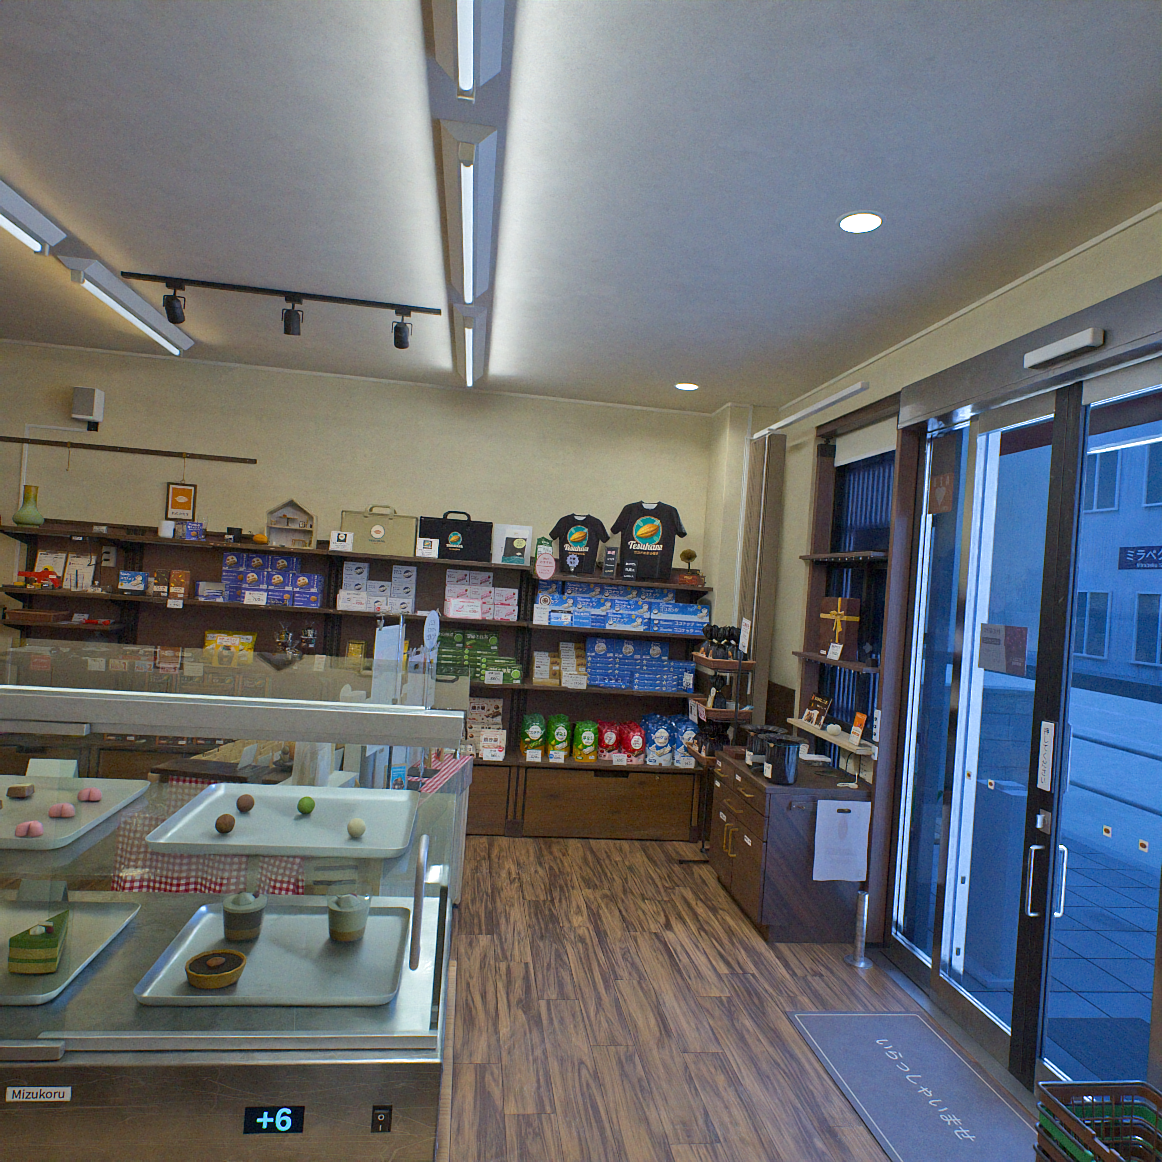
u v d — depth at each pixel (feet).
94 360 15.933
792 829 11.855
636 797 16.085
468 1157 7.011
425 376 16.183
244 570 15.540
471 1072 8.210
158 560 16.048
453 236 9.145
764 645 14.941
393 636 9.477
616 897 13.096
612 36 5.740
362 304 11.822
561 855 14.905
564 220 8.724
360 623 16.593
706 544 17.407
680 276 10.042
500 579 16.987
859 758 12.697
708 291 10.473
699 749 15.082
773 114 6.526
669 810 16.179
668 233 8.853
